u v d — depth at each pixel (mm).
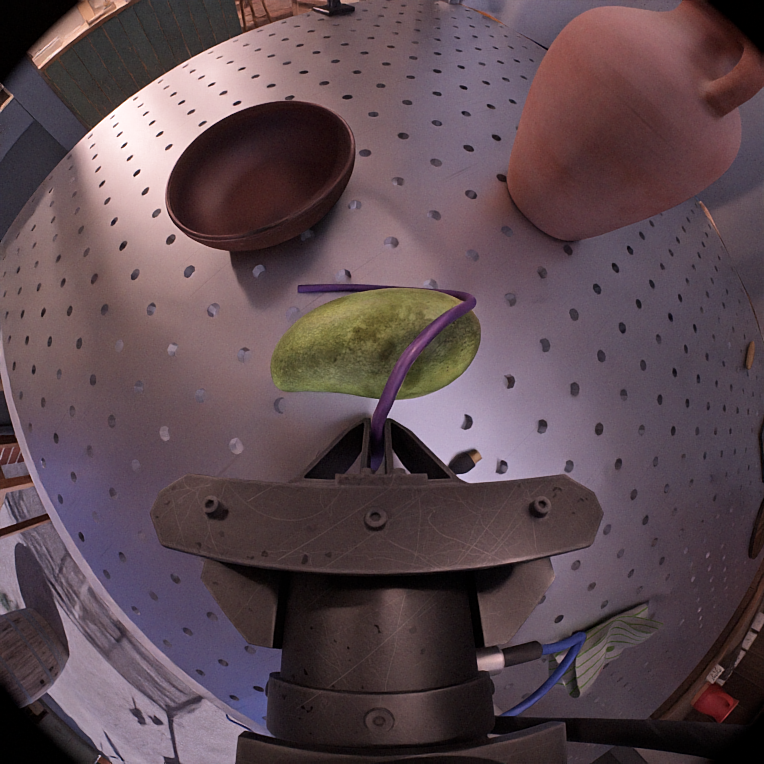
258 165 214
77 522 179
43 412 181
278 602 66
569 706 219
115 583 179
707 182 93
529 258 244
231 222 208
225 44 232
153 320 206
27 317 181
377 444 127
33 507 855
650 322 258
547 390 237
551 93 116
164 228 211
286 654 52
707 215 331
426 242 234
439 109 250
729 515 269
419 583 62
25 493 851
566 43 81
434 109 249
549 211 209
